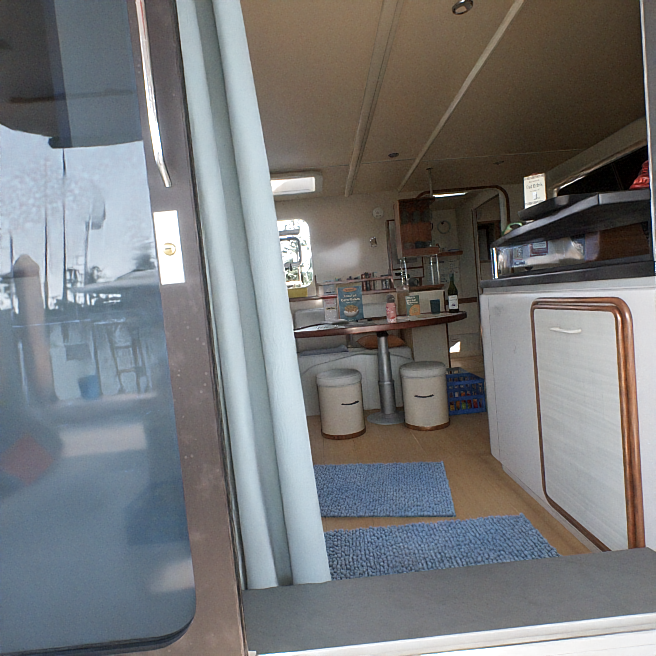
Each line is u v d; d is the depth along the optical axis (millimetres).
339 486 2005
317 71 2030
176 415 753
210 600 773
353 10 1639
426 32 1815
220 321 1002
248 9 1580
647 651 785
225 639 777
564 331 1248
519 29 1813
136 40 718
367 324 2858
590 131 3037
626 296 1054
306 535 1037
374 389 3336
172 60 721
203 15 1089
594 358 1176
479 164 3582
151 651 775
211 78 1104
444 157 3342
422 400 2714
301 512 1033
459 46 1939
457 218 5788
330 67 2007
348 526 1677
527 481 1699
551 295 1394
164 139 728
